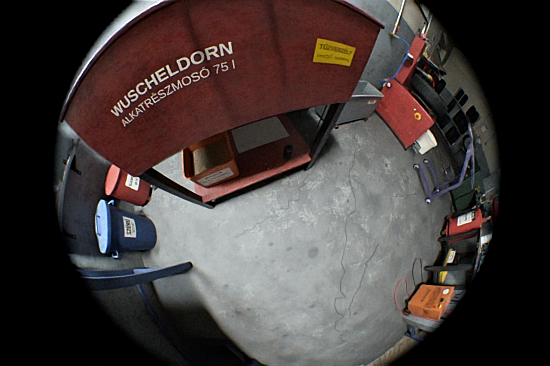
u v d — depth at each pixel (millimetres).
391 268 600
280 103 293
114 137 112
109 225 236
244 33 115
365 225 781
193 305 464
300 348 309
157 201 786
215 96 203
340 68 235
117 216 335
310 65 213
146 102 125
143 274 221
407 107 863
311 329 425
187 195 503
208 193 672
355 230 769
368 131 1184
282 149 805
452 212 714
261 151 794
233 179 713
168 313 341
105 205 258
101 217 219
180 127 218
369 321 370
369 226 776
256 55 161
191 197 536
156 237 656
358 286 577
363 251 698
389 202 853
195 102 191
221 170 573
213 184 667
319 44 164
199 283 568
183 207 792
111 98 59
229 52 137
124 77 57
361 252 696
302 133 1098
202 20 66
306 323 461
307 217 811
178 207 788
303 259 695
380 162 1020
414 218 773
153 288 433
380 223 781
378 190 899
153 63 81
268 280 629
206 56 126
